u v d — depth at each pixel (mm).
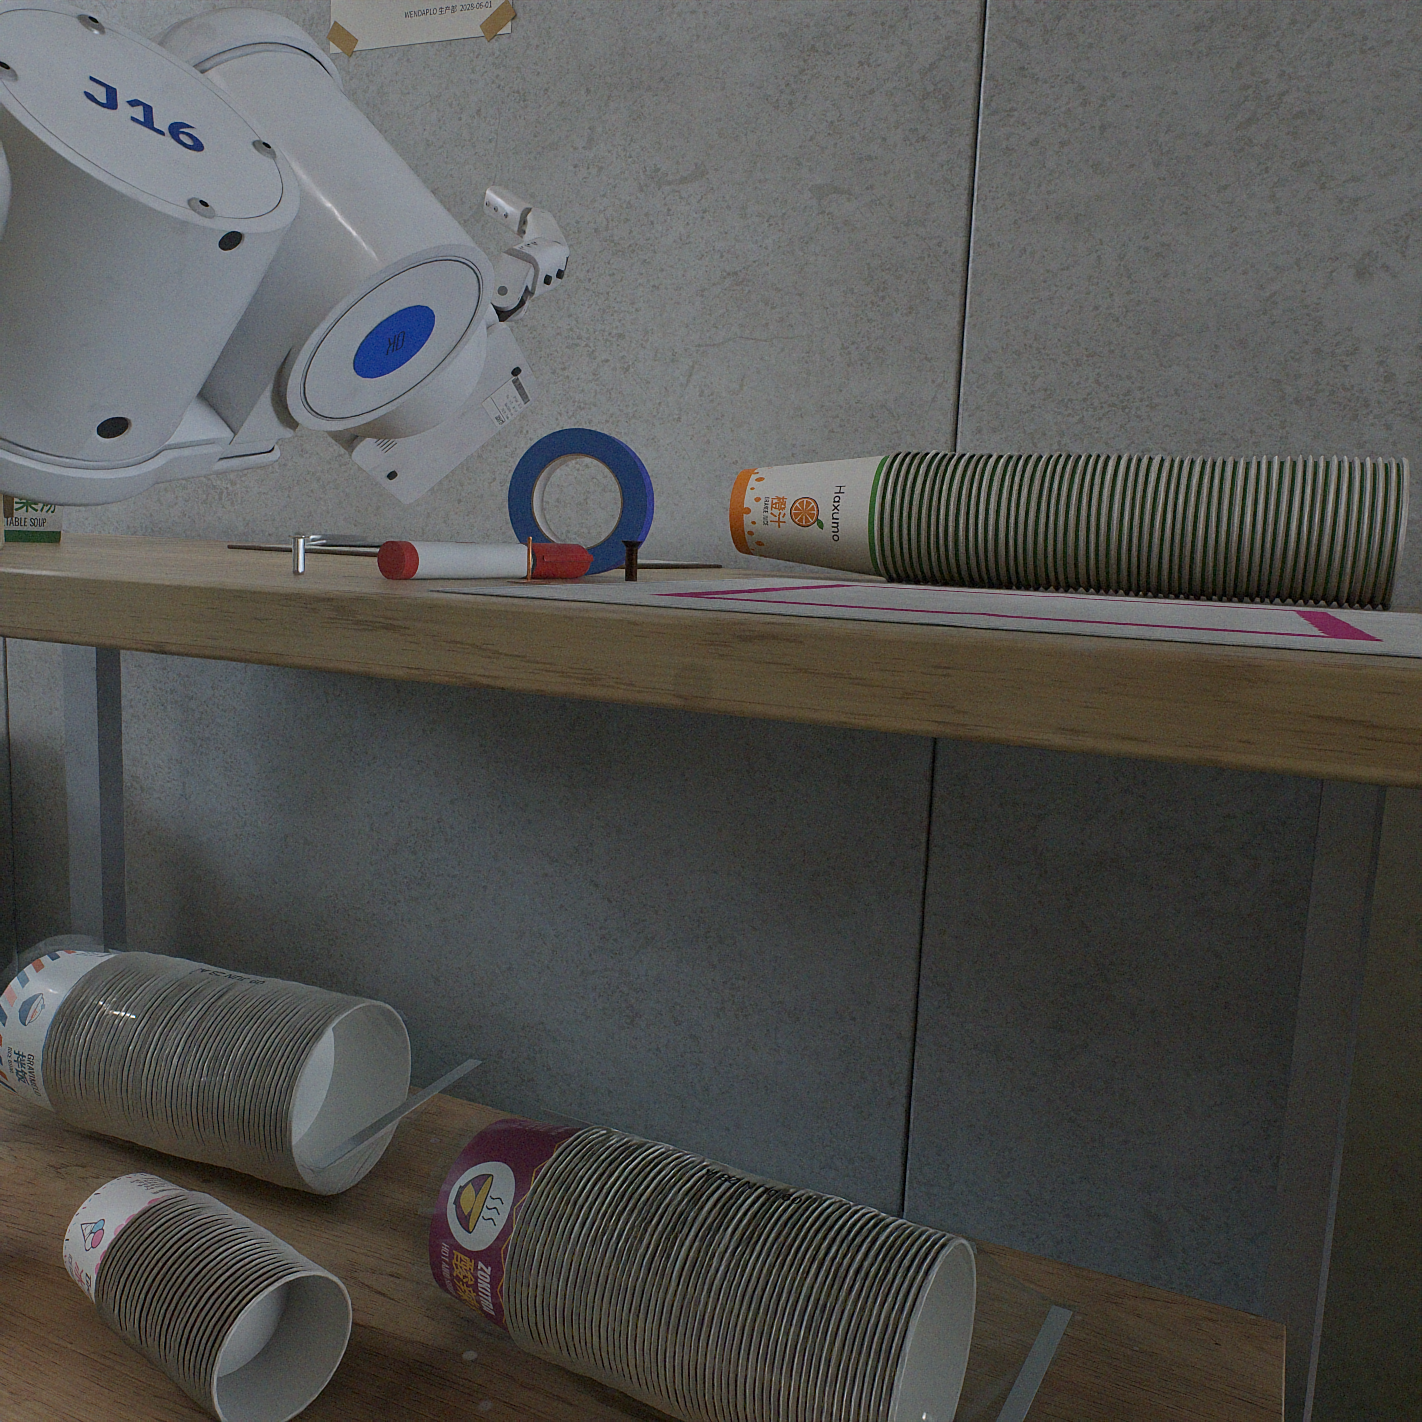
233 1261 734
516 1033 1248
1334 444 891
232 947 1399
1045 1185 1039
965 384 995
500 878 1236
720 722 1117
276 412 370
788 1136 1134
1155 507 750
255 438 374
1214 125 901
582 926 1202
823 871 1091
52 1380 759
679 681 388
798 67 1023
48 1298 837
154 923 1447
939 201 988
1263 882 943
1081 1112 1020
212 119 311
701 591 546
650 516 694
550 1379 780
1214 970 964
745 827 1118
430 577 561
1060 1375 805
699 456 1098
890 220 1006
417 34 1170
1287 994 944
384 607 433
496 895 1240
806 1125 1125
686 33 1060
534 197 1138
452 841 1256
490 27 1137
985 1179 1060
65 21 295
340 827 1315
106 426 315
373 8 1187
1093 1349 833
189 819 1406
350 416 396
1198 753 327
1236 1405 784
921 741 1042
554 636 406
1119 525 759
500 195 564
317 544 1006
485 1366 789
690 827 1141
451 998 1278
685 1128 1178
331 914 1333
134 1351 788
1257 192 894
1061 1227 1037
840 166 1018
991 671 348
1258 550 730
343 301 341
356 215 344
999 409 986
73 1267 797
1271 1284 871
